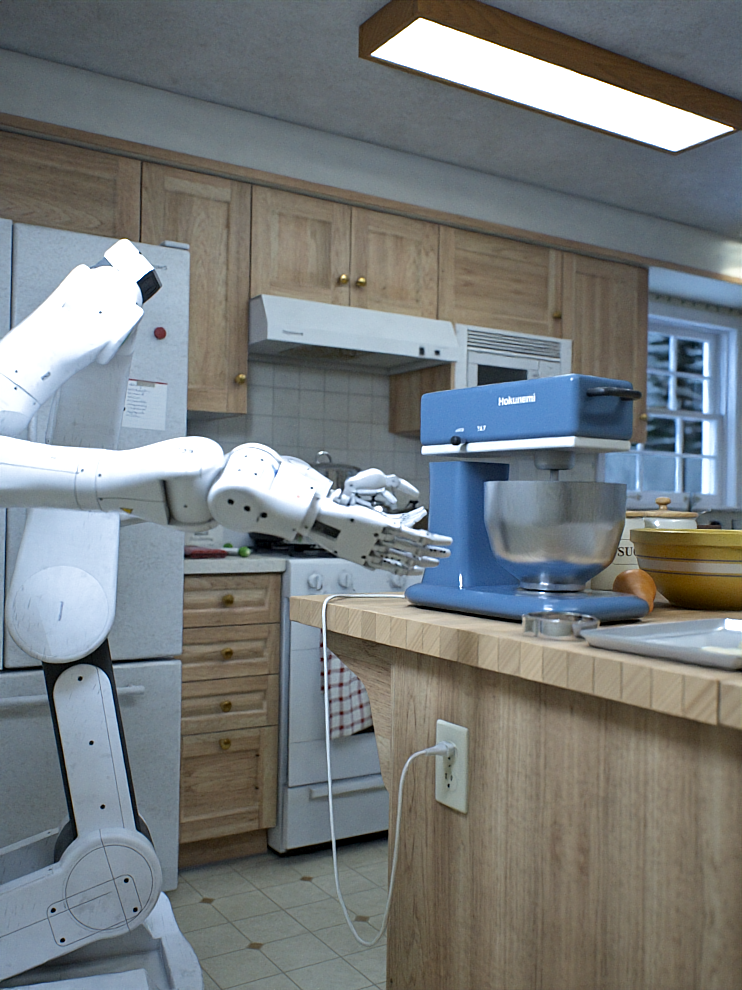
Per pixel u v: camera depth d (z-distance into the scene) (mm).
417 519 1689
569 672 1089
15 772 2294
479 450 1464
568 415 1313
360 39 2505
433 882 1345
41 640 1385
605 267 3982
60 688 1425
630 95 2729
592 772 1089
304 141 3187
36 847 1537
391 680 1447
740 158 3411
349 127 3193
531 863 1173
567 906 1119
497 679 1236
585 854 1096
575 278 3892
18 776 2298
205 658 2743
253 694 2827
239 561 2763
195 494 1145
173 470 1123
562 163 3491
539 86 2681
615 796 1059
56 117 2753
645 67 2699
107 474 1152
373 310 3368
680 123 2920
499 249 3676
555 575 1353
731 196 3823
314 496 1163
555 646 1121
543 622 1181
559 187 3752
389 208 3360
